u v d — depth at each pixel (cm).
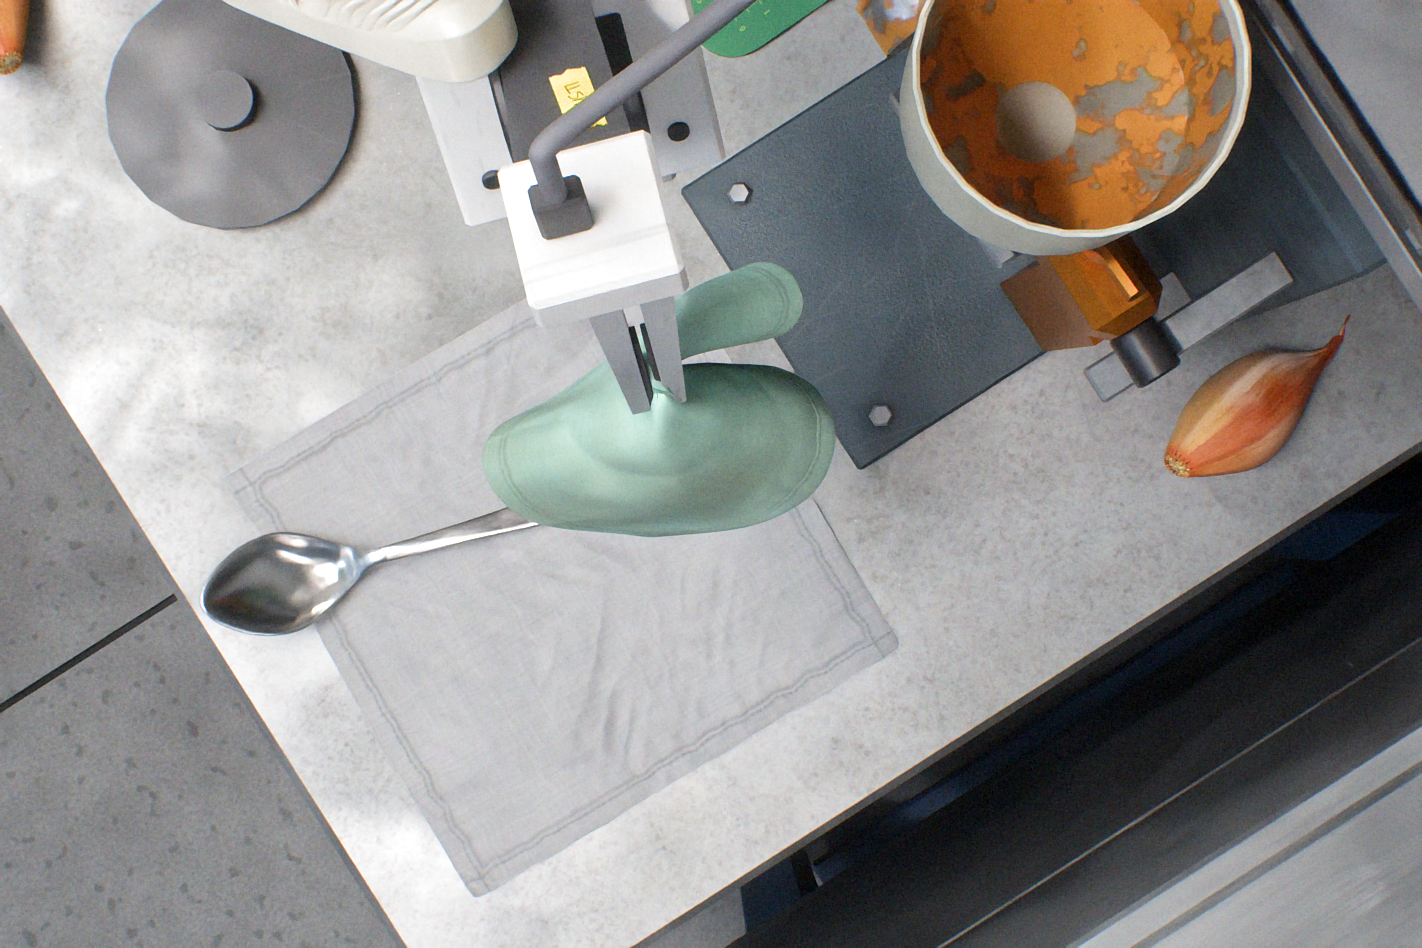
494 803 116.4
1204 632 196.6
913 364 116.4
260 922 208.1
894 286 116.5
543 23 67.5
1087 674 208.5
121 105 116.0
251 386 117.0
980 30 89.3
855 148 116.6
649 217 62.7
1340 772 99.8
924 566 116.8
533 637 116.6
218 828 208.3
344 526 116.7
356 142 117.2
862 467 116.3
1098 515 116.8
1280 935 99.5
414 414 116.8
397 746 116.5
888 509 116.8
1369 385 117.0
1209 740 120.4
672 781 116.4
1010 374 116.5
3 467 208.9
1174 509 116.8
